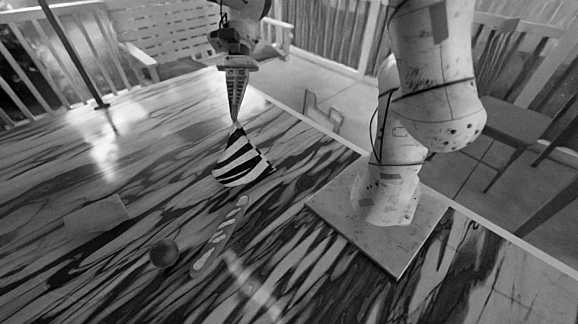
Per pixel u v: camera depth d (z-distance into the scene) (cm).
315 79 294.6
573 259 136.9
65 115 101.2
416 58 36.5
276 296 52.7
